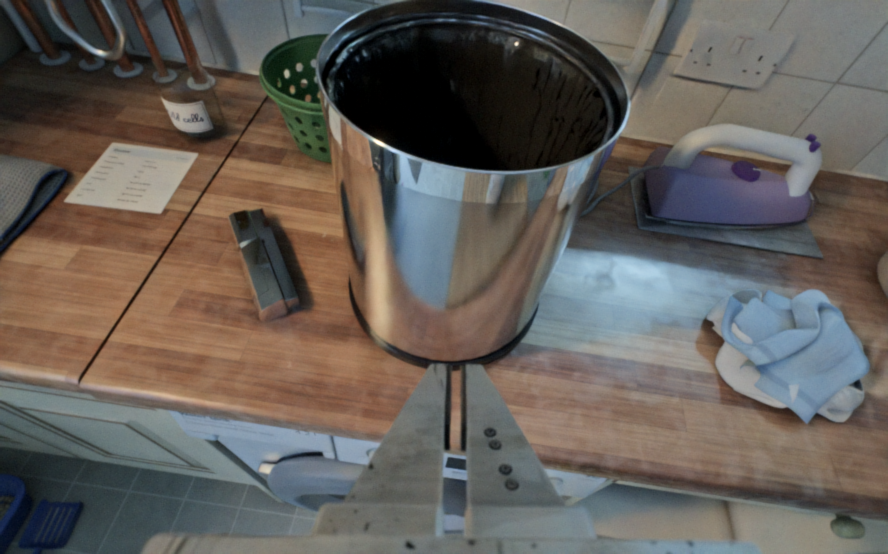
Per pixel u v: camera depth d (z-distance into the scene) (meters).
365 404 0.490
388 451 0.131
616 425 0.507
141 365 0.489
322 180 0.683
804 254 0.698
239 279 0.565
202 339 0.514
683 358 0.568
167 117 0.728
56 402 0.684
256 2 0.723
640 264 0.653
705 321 0.606
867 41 0.662
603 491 1.192
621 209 0.717
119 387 0.473
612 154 0.798
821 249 0.713
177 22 0.696
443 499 0.681
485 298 0.407
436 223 0.324
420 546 0.090
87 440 0.903
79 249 0.566
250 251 0.554
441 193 0.298
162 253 0.577
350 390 0.498
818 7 0.635
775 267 0.679
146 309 0.528
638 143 0.826
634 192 0.740
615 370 0.548
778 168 0.828
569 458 0.481
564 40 0.415
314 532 0.105
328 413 0.480
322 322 0.543
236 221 0.584
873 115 0.751
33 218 0.585
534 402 0.513
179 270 0.563
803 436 0.524
